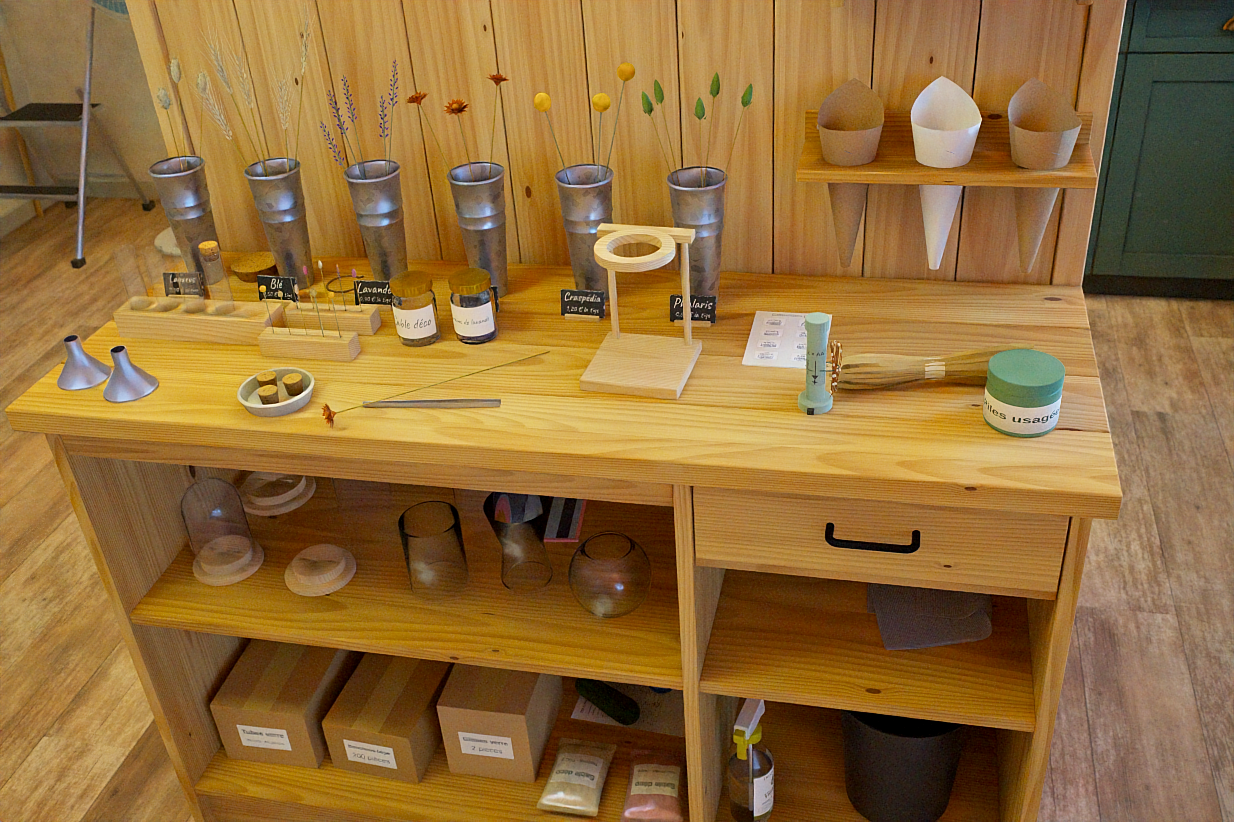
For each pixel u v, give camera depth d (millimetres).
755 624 1728
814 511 1437
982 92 1599
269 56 1806
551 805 1942
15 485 3114
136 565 1851
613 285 1583
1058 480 1324
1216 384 3131
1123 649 2363
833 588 1781
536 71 1724
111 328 1789
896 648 1665
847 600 1757
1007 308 1656
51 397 1629
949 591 1738
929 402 1472
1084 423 1412
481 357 1641
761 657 1671
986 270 1732
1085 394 1463
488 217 1704
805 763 2003
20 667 2534
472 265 1757
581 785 1952
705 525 1486
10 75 4523
